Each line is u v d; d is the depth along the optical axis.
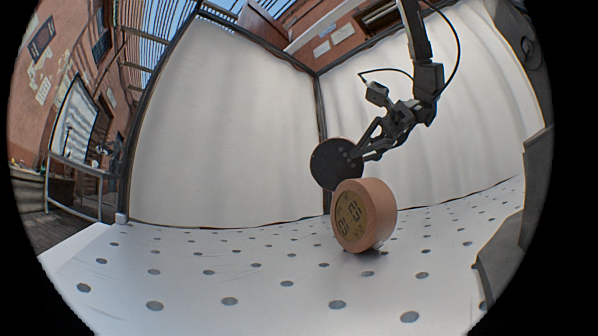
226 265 0.125
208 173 0.327
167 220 0.229
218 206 0.310
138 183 0.219
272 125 0.499
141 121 0.223
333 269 0.115
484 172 0.148
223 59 0.444
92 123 1.423
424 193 0.293
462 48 0.219
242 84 0.455
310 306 0.062
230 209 0.320
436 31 0.298
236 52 0.481
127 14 1.613
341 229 0.184
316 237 0.240
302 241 0.223
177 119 0.306
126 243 0.092
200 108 0.355
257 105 0.462
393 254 0.111
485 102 0.168
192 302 0.052
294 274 0.113
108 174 1.027
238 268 0.122
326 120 0.636
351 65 0.591
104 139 2.503
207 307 0.052
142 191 0.217
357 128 0.533
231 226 0.306
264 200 0.391
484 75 0.160
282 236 0.258
